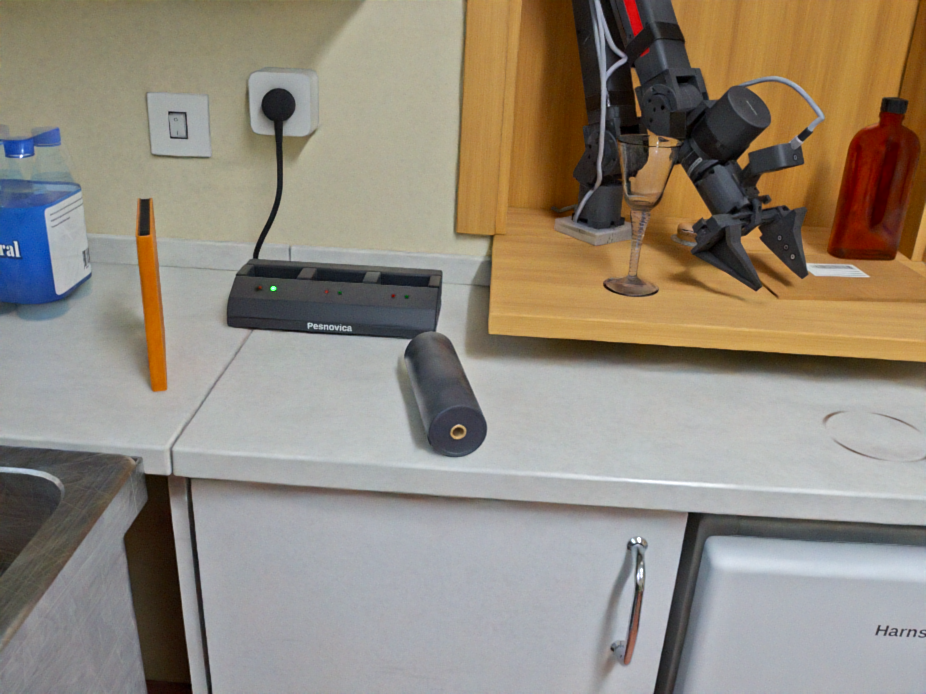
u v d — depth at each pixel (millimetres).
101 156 1187
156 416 834
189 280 1185
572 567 842
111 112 1162
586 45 1131
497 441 822
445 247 1215
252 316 1027
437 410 774
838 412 907
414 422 848
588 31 1122
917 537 856
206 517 841
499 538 833
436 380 819
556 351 1022
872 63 1232
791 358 1035
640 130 1144
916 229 1173
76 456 759
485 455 797
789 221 1028
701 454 816
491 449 808
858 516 774
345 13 1097
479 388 923
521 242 1170
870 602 813
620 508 812
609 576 844
